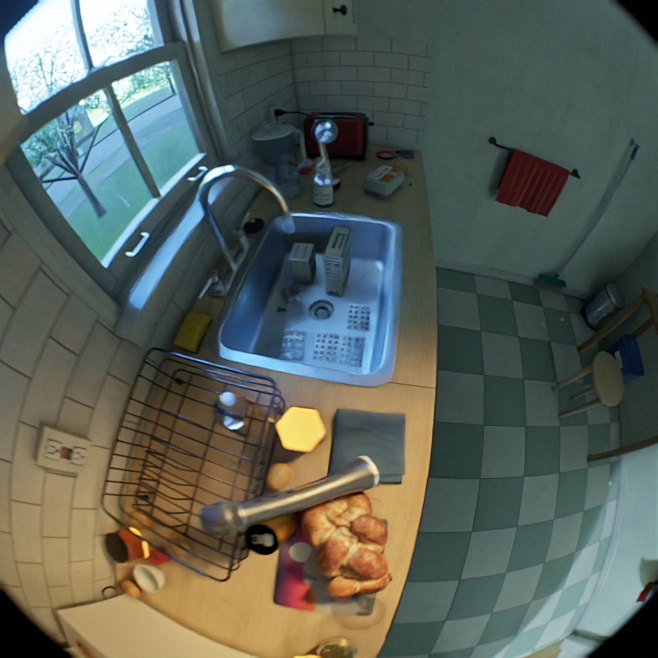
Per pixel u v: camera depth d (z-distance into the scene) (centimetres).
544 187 97.9
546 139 81.9
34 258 20.9
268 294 83.9
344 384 52.1
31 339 21.7
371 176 79.7
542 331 150.4
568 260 132.4
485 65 64.6
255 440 46.8
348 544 31.6
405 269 66.7
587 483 89.7
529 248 144.1
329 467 43.5
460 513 100.4
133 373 45.8
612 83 32.4
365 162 98.9
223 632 22.4
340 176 93.0
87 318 33.2
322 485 34.1
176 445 45.9
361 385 51.5
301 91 97.2
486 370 140.8
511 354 144.3
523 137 87.2
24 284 19.7
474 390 135.3
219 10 30.6
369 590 26.7
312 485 33.8
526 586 63.2
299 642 22.4
